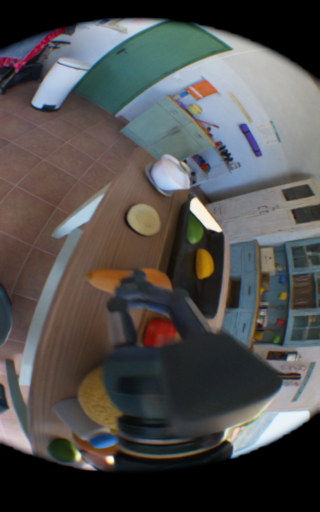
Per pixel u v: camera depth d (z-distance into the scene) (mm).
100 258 222
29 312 760
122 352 71
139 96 1225
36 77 619
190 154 1694
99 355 184
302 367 557
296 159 1271
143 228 276
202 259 387
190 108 1151
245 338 1129
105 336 200
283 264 1514
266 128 1101
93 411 77
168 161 289
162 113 1208
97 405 83
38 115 879
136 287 120
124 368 59
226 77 607
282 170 1602
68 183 1081
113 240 242
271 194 1612
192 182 2347
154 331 238
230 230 1919
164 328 249
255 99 757
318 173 1199
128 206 276
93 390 103
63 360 149
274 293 1440
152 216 298
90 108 1321
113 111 1520
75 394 134
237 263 1680
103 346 193
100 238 228
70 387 136
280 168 1590
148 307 127
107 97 1276
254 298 1314
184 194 435
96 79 953
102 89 1135
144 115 1274
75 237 835
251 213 1764
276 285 1469
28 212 864
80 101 1223
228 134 1474
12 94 601
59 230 811
